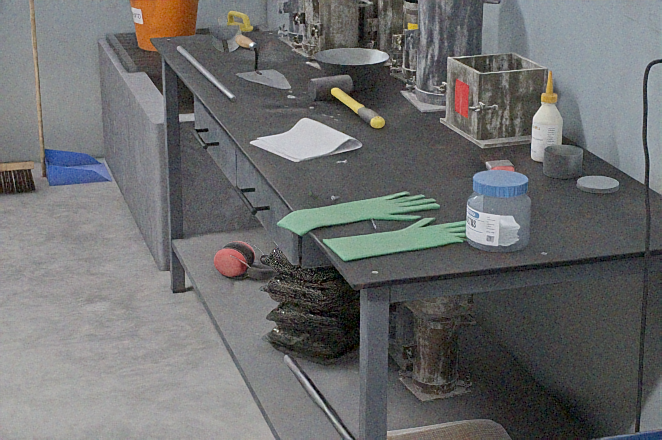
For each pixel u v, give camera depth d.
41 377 3.722
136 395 3.622
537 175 2.804
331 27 3.636
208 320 4.084
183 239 4.220
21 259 4.552
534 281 2.376
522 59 3.105
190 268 3.992
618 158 2.851
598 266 2.405
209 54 3.847
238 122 3.179
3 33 5.357
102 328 4.028
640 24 2.711
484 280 2.346
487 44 3.458
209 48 3.919
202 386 3.673
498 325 3.565
